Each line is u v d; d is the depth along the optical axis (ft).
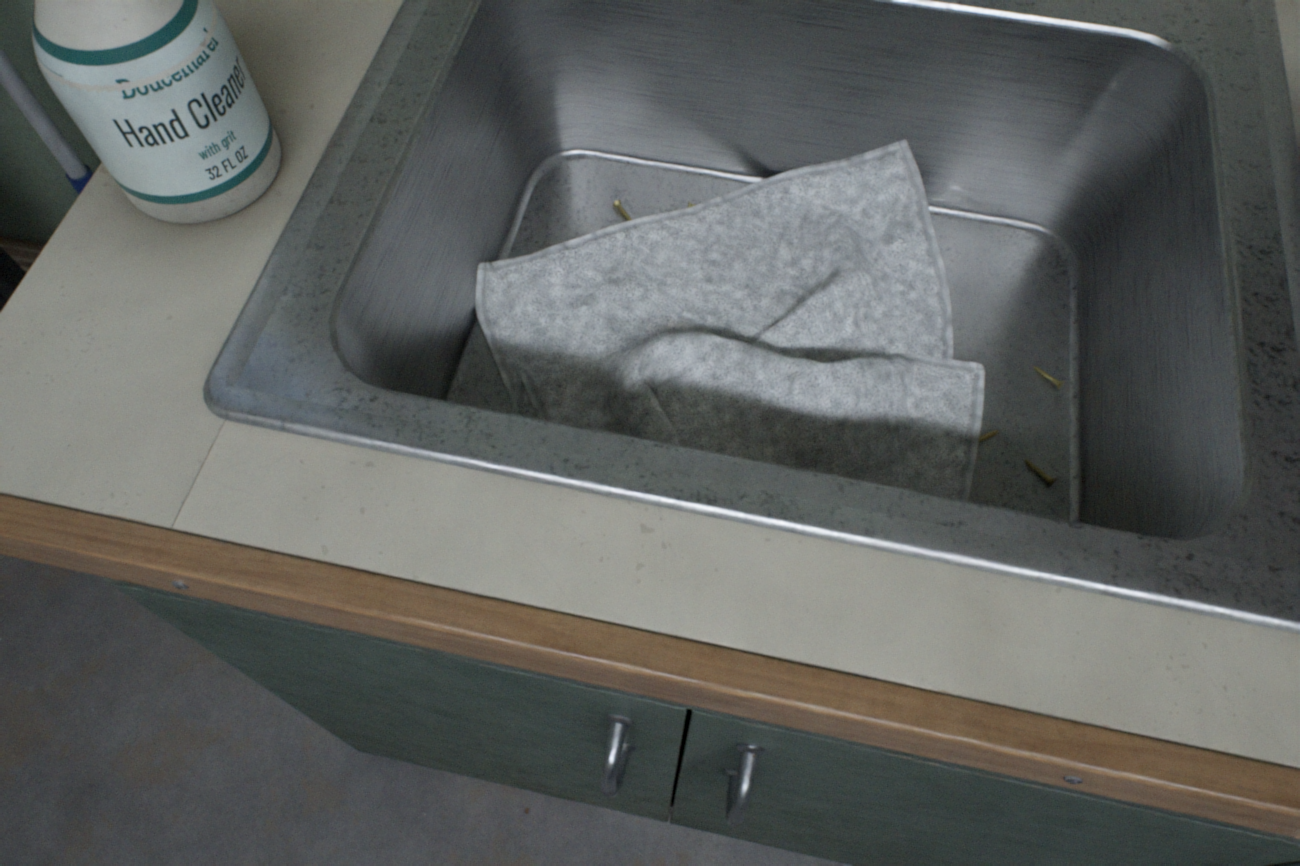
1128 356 2.014
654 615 1.387
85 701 4.256
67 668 4.327
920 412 2.170
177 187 1.640
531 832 4.005
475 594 1.410
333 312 1.641
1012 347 2.292
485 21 2.092
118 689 4.282
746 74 2.284
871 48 2.158
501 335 2.282
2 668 4.325
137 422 1.538
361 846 3.974
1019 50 2.087
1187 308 1.809
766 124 2.393
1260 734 1.311
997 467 2.134
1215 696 1.336
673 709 1.958
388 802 4.059
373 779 4.104
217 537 1.442
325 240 1.713
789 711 1.355
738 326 2.290
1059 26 2.023
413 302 1.951
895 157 2.378
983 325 2.323
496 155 2.284
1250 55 1.968
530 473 1.486
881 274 2.375
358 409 1.543
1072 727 1.313
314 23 2.008
